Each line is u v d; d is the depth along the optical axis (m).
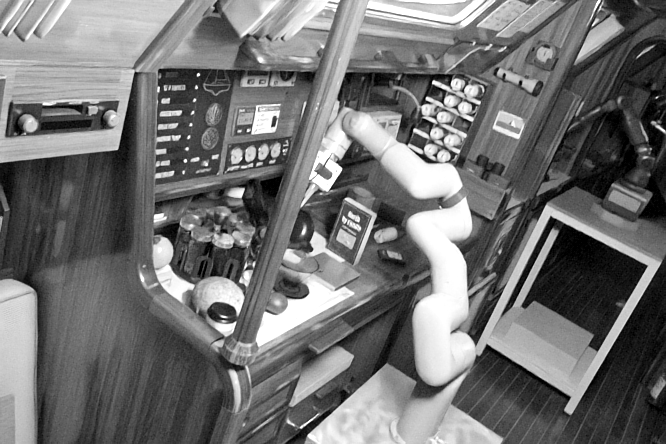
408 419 1.580
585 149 3.666
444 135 2.383
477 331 3.376
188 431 1.199
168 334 1.186
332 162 1.785
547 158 2.933
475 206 2.389
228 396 1.110
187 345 1.163
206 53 1.163
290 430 2.011
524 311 3.475
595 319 4.314
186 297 1.552
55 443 1.448
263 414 1.565
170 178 1.607
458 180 1.572
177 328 1.153
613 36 2.766
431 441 1.577
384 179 2.681
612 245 2.929
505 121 2.370
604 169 4.488
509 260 3.172
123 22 0.948
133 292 1.221
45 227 1.339
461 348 1.483
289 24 1.046
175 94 1.521
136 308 1.223
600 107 3.025
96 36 0.943
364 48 1.556
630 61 3.473
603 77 3.564
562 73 2.231
